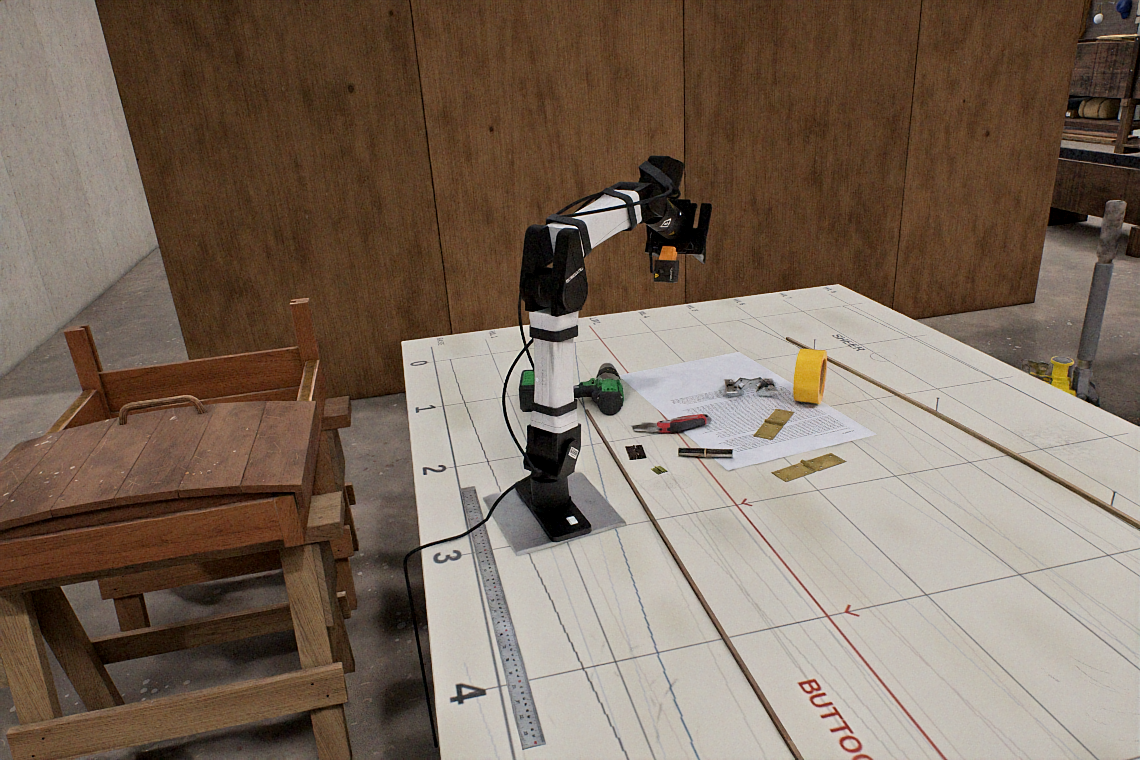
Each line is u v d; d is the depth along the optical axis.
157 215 3.427
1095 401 3.085
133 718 1.729
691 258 4.053
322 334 3.775
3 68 5.111
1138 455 1.410
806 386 1.636
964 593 1.097
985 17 3.933
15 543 1.540
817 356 1.640
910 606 1.080
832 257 4.231
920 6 3.840
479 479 1.481
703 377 1.859
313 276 3.668
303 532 1.685
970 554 1.177
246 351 3.724
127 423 1.892
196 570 2.279
